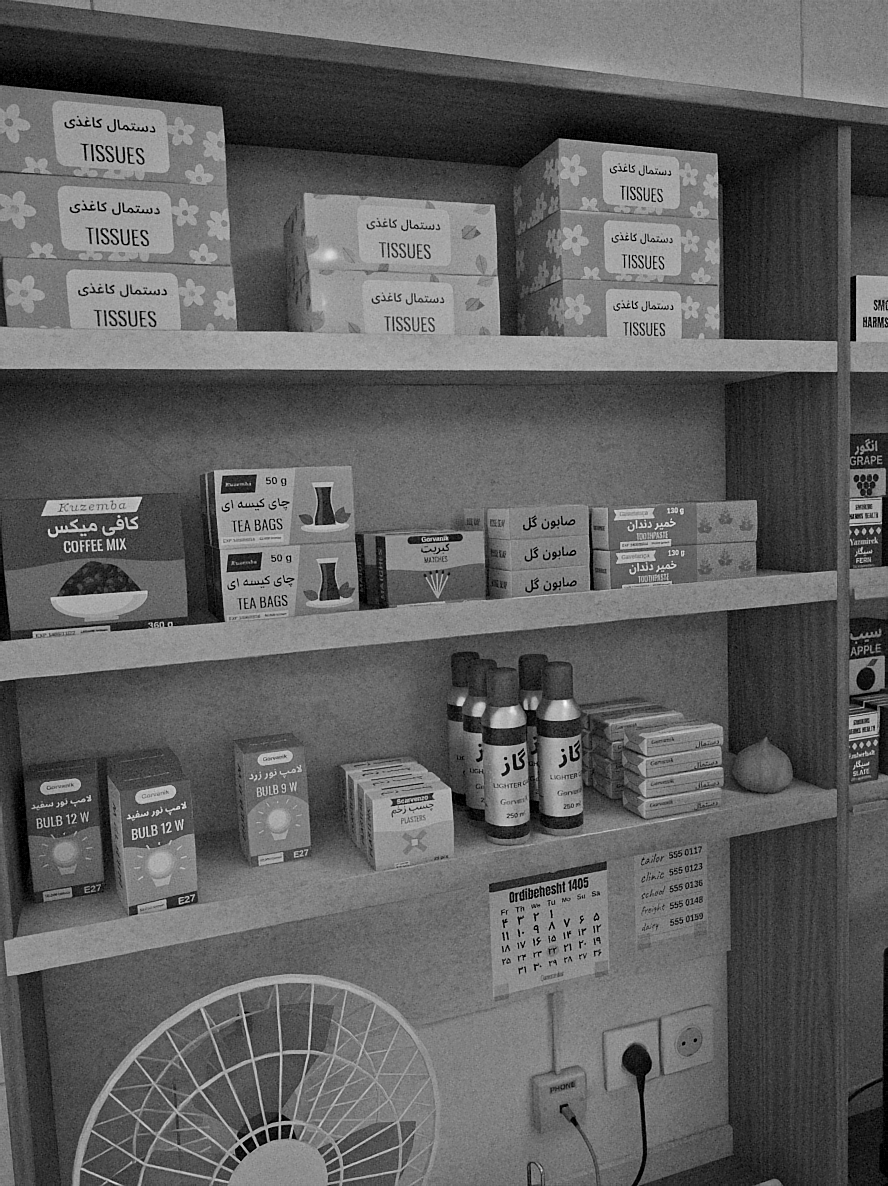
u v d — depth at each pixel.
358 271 0.912
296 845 0.991
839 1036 1.160
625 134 1.051
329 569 0.907
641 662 1.261
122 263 0.841
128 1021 1.071
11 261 0.811
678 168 1.021
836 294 1.068
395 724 1.150
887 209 1.336
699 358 1.012
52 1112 1.037
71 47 0.799
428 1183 1.232
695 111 0.994
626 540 1.016
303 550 0.897
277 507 0.884
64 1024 1.047
